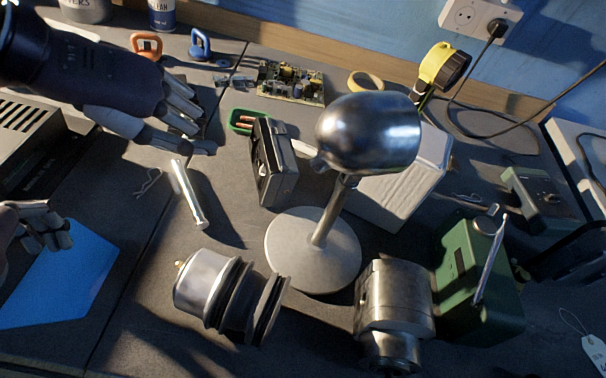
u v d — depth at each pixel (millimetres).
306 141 683
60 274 426
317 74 843
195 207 511
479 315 424
